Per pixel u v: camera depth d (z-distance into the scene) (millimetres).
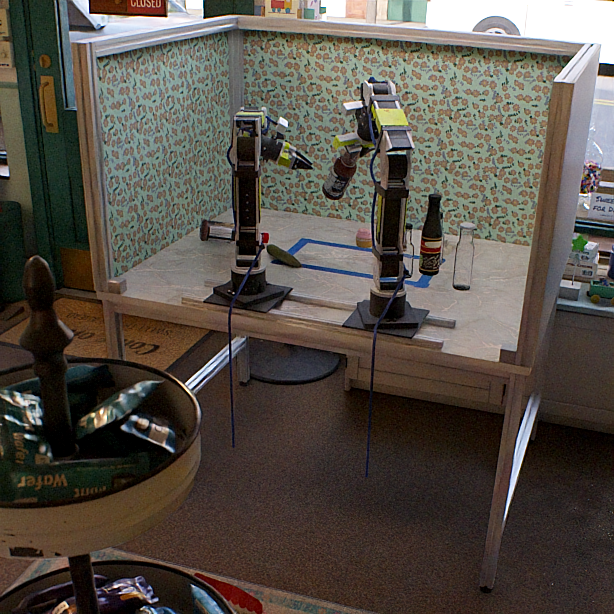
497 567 2546
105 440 749
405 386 3366
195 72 2686
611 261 3211
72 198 4040
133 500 652
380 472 2969
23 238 4076
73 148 3901
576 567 2557
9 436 678
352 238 2877
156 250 2674
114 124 2320
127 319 3993
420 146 2847
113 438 742
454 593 2439
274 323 2252
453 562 2560
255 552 2565
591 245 3227
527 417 2903
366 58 2771
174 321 2367
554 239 1980
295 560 2540
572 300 3048
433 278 2577
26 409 715
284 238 2850
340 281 2524
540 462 3063
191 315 2339
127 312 2406
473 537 2669
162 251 2697
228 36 2844
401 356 2195
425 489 2889
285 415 3286
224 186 3045
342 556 2565
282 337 2278
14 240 4014
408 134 2018
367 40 2743
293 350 3654
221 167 2993
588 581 2502
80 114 2157
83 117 2158
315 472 2953
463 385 3295
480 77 2683
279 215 3074
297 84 2885
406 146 1984
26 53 3726
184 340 3816
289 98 2917
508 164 2780
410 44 2706
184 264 2602
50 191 4044
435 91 2749
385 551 2594
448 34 2617
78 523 633
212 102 2835
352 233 2924
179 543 2586
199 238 2820
